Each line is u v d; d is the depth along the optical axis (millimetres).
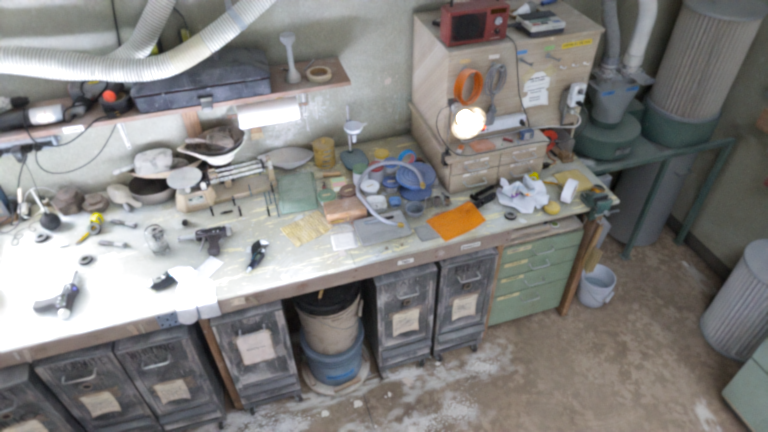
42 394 2000
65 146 2281
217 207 2382
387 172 2489
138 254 2168
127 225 2299
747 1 2546
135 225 2283
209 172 2362
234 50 2155
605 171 2728
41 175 2332
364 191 2392
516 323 3000
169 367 2147
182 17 2048
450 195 2429
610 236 3512
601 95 2616
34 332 1885
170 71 1883
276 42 2271
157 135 2380
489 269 2419
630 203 3279
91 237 2245
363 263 2130
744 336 2706
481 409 2618
